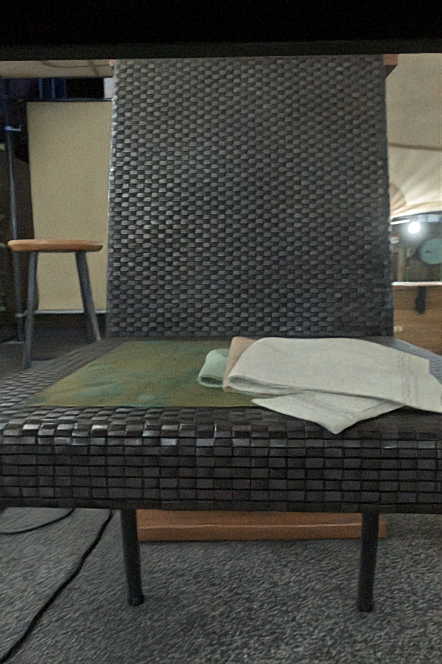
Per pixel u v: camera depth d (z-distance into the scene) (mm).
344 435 303
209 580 957
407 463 299
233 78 755
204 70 758
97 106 4103
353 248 731
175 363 501
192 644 793
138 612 869
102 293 4330
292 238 736
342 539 1098
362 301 730
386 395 338
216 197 744
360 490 303
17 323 4227
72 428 316
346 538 1098
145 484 310
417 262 7500
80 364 517
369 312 730
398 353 433
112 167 757
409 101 3340
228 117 750
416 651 775
